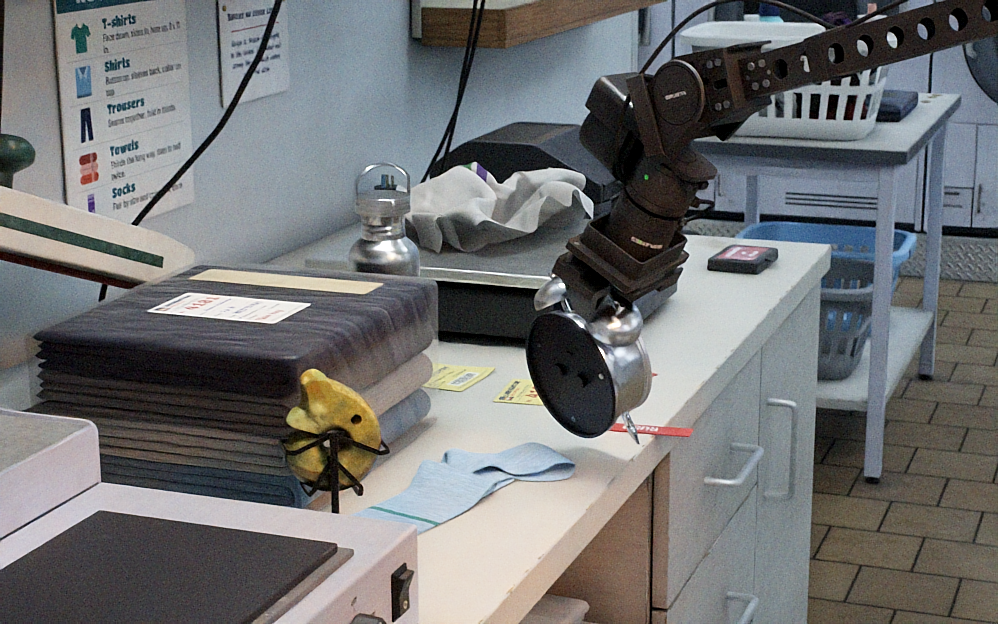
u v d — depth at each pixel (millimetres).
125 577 1176
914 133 4249
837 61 1401
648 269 1536
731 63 1422
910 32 1308
